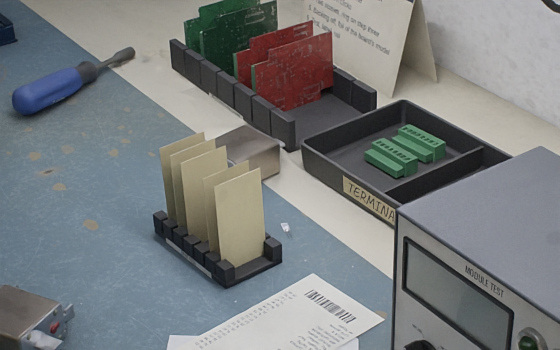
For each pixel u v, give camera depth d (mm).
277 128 988
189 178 832
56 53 1166
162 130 1022
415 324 686
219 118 1043
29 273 844
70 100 1077
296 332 777
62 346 753
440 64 1127
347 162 963
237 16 1077
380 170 951
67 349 769
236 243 827
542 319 583
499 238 631
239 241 828
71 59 1153
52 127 1033
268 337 773
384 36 1065
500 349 623
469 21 1069
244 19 1083
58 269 848
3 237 885
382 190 925
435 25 1113
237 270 833
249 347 765
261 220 834
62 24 1233
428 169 950
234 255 830
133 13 1252
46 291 825
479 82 1087
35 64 1146
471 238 632
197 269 843
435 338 672
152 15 1245
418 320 681
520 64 1030
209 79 1068
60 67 1138
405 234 662
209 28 1101
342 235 879
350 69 1112
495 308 614
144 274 840
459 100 1060
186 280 832
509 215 650
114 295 819
